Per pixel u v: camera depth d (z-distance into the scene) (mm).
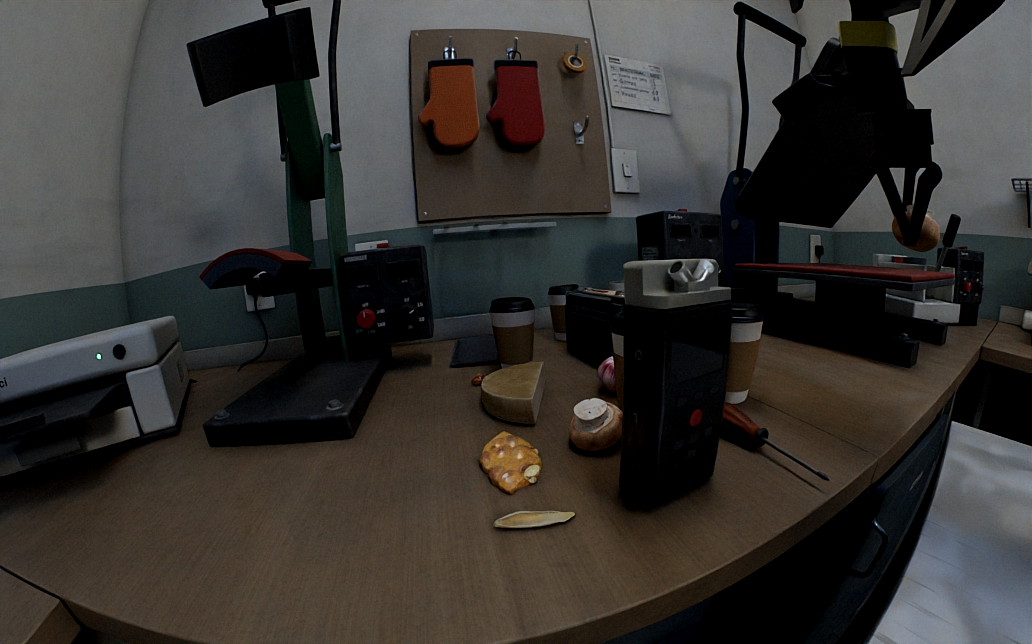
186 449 287
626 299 194
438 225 743
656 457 187
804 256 996
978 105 299
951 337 379
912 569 102
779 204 554
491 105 697
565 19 694
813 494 171
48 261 324
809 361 413
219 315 666
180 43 482
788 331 553
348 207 694
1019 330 296
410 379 517
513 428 339
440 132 652
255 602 127
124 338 265
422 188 705
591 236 818
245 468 264
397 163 697
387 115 669
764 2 782
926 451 343
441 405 410
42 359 178
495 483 247
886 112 121
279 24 230
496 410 356
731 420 261
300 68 276
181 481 227
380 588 152
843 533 327
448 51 617
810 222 617
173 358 401
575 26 702
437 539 192
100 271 490
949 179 493
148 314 613
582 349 545
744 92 569
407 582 157
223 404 431
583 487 235
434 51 643
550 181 758
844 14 612
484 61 671
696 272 182
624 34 729
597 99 739
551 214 789
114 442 248
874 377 314
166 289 618
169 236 597
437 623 131
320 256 700
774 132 881
